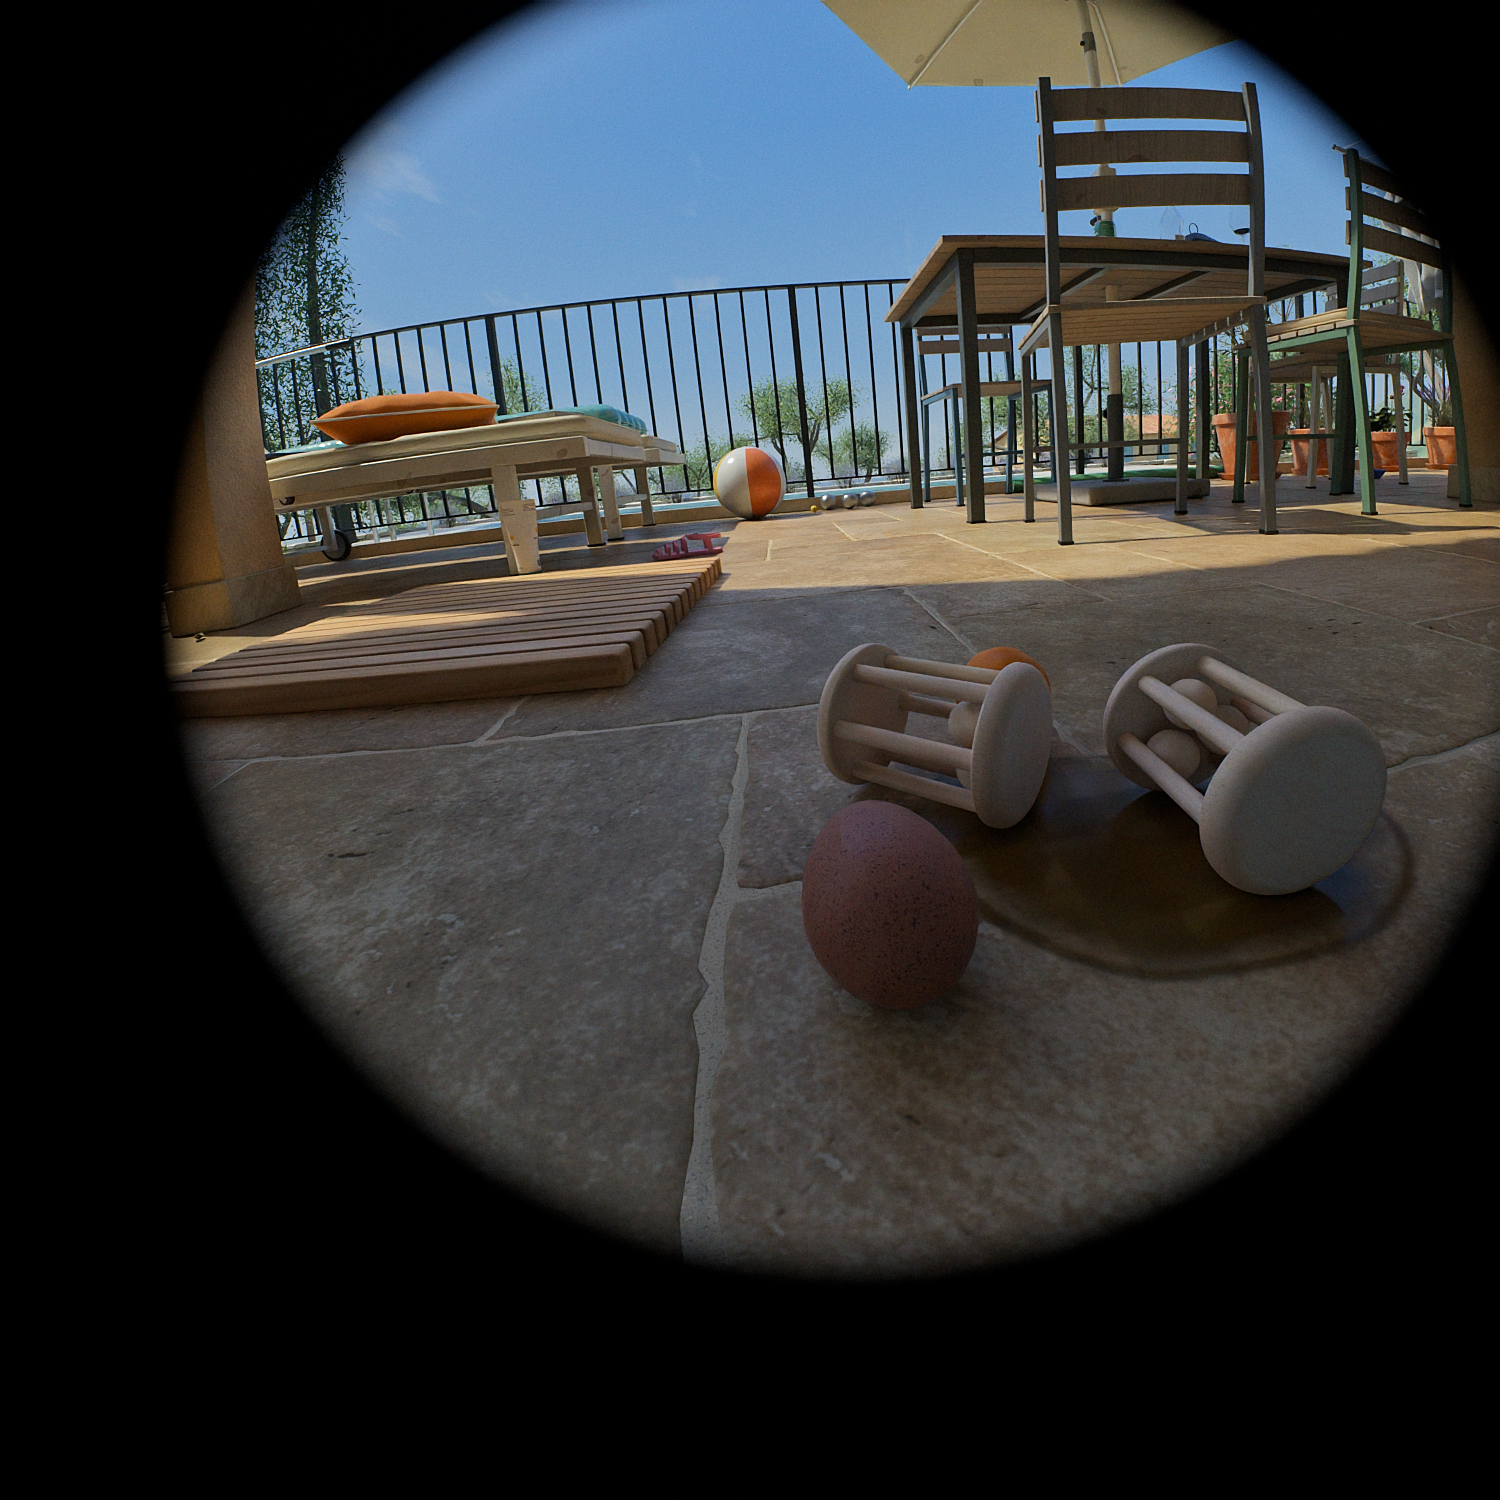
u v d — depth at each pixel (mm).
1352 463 1741
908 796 323
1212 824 205
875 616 716
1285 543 980
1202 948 198
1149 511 1603
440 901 254
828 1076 168
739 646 636
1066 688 451
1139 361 2807
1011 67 2376
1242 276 1767
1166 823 274
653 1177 137
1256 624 560
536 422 1279
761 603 841
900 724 356
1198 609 629
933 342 2500
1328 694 391
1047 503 2093
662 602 749
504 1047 178
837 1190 133
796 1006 195
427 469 1241
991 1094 157
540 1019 191
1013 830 282
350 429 1253
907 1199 129
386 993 198
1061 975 197
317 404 2383
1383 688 388
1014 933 220
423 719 487
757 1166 141
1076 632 587
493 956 221
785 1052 177
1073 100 962
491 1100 157
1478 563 723
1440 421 2853
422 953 221
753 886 261
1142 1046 166
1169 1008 177
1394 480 2231
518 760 400
